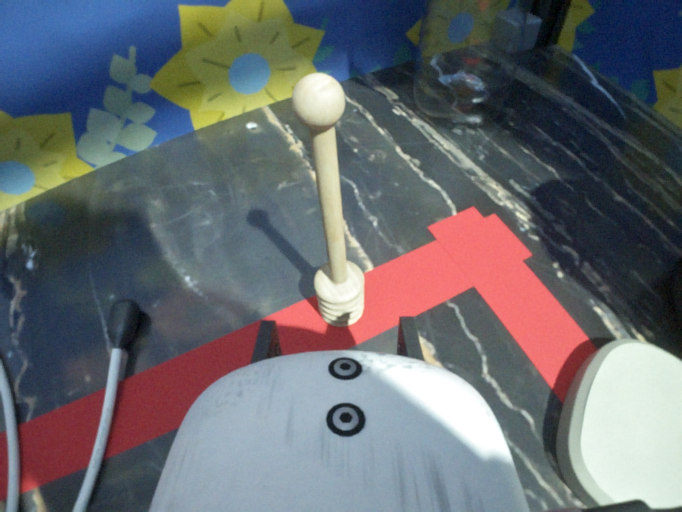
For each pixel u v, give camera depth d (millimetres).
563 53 290
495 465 60
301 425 60
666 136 227
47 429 144
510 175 210
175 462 64
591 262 175
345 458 54
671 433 116
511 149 223
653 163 212
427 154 223
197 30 201
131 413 148
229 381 75
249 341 163
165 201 214
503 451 66
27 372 159
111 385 148
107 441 141
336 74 267
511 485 59
